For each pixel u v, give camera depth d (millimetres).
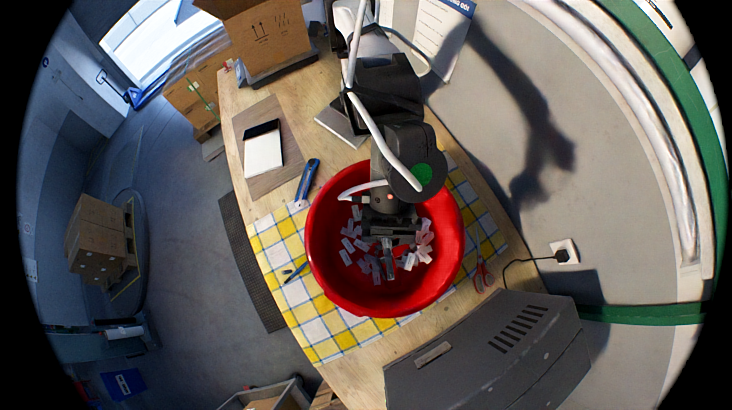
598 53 87
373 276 528
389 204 264
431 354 407
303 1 944
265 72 731
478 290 531
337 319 517
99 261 738
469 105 567
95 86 1001
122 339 638
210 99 1325
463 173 663
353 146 677
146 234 1325
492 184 651
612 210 250
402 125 179
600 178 265
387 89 199
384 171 192
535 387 193
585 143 276
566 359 204
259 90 792
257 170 643
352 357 480
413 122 185
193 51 1113
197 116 1359
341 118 708
